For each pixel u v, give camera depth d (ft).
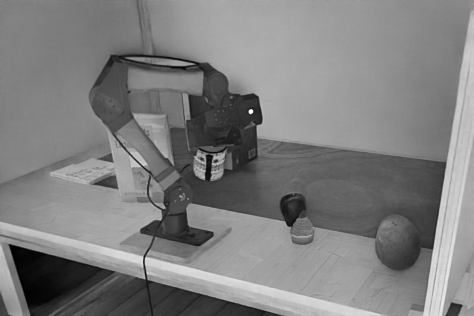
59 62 6.404
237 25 6.900
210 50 7.225
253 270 4.375
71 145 6.835
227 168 6.361
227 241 4.819
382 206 5.407
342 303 3.948
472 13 2.723
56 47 6.322
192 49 7.333
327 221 5.131
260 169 6.372
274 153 6.862
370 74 6.472
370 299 3.988
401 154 6.763
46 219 5.269
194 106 6.729
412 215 5.214
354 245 4.717
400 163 6.471
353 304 3.935
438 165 6.389
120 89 3.989
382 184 5.908
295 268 4.393
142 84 4.047
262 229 5.015
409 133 6.602
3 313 6.279
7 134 6.024
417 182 5.941
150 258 4.581
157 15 7.320
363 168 6.346
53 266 9.778
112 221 5.210
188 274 4.472
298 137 7.266
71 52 6.521
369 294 4.046
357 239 4.813
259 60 6.993
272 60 6.917
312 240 4.763
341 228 4.997
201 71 4.164
